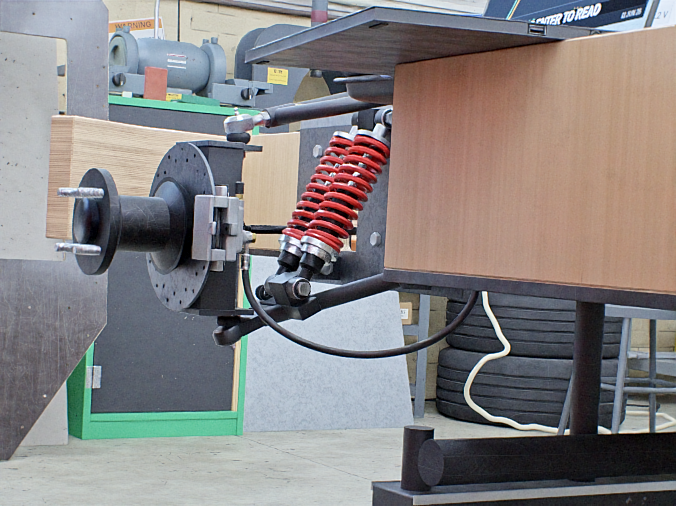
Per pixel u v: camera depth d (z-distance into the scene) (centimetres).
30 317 355.9
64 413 381.3
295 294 182.8
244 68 482.4
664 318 411.2
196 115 405.6
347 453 392.2
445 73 119.8
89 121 212.1
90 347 391.4
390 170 126.6
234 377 414.7
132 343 398.1
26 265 356.5
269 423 428.0
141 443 390.1
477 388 468.6
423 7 531.3
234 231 173.3
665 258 96.1
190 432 408.3
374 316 458.6
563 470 150.9
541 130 108.2
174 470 349.6
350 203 185.0
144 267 399.1
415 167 123.1
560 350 465.7
